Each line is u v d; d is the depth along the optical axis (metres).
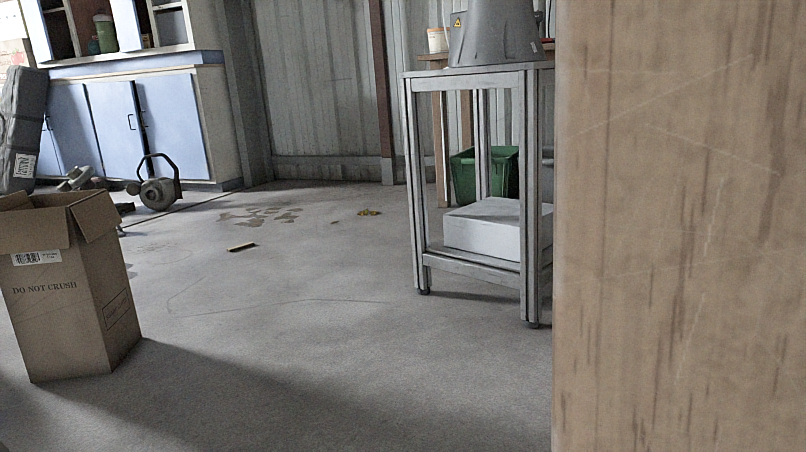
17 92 3.523
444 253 1.494
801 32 0.060
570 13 0.070
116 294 1.316
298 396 1.113
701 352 0.075
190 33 3.093
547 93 2.781
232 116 3.394
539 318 1.332
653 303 0.076
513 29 1.288
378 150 3.322
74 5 3.523
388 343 1.307
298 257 2.003
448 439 0.949
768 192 0.066
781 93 0.062
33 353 1.224
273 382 1.172
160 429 1.037
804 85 0.061
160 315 1.570
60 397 1.174
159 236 2.440
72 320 1.213
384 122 3.118
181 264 2.021
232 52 3.235
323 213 2.646
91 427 1.059
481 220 1.428
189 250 2.192
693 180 0.069
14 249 1.131
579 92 0.072
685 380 0.077
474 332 1.330
